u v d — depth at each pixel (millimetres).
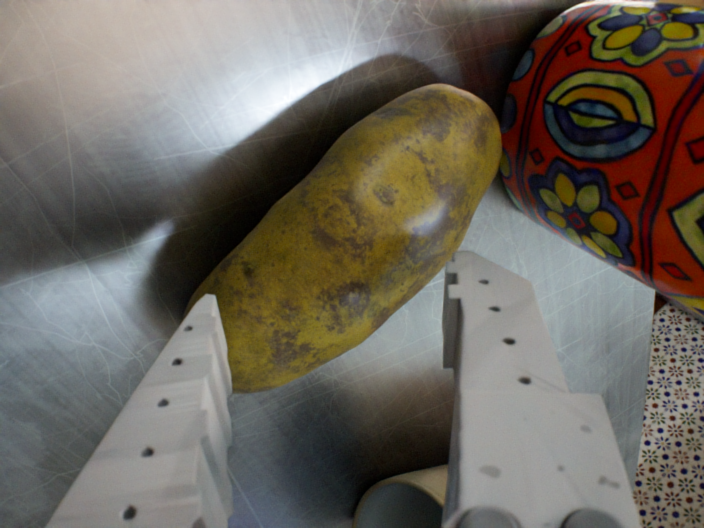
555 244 208
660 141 115
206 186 128
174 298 137
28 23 94
